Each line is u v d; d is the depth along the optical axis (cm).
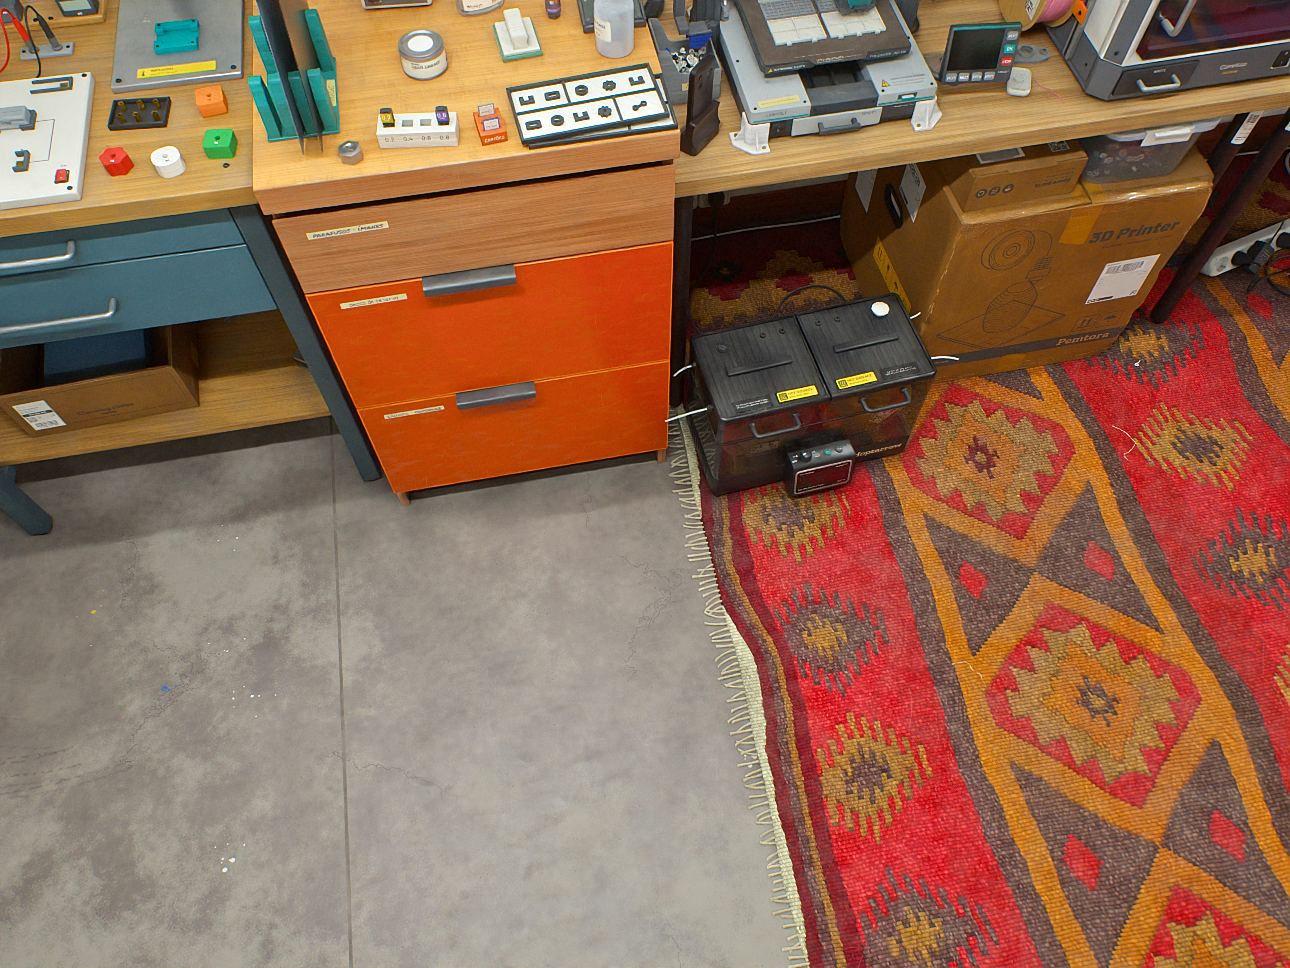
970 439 229.4
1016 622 206.6
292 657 204.8
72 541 218.9
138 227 153.5
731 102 179.3
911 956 175.0
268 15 128.9
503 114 146.8
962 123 175.8
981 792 189.4
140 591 212.7
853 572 212.7
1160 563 212.9
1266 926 177.3
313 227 147.2
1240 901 179.3
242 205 149.6
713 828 186.9
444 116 140.7
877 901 179.6
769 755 192.6
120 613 210.2
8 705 200.4
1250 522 217.8
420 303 165.1
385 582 213.1
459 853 185.1
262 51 146.5
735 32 178.5
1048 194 192.9
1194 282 252.5
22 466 228.8
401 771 192.8
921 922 177.8
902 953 175.3
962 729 195.4
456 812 188.8
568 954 176.4
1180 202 197.4
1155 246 207.9
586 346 183.0
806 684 200.0
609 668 202.9
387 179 141.8
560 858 184.5
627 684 201.2
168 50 159.6
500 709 198.8
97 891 182.6
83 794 191.4
